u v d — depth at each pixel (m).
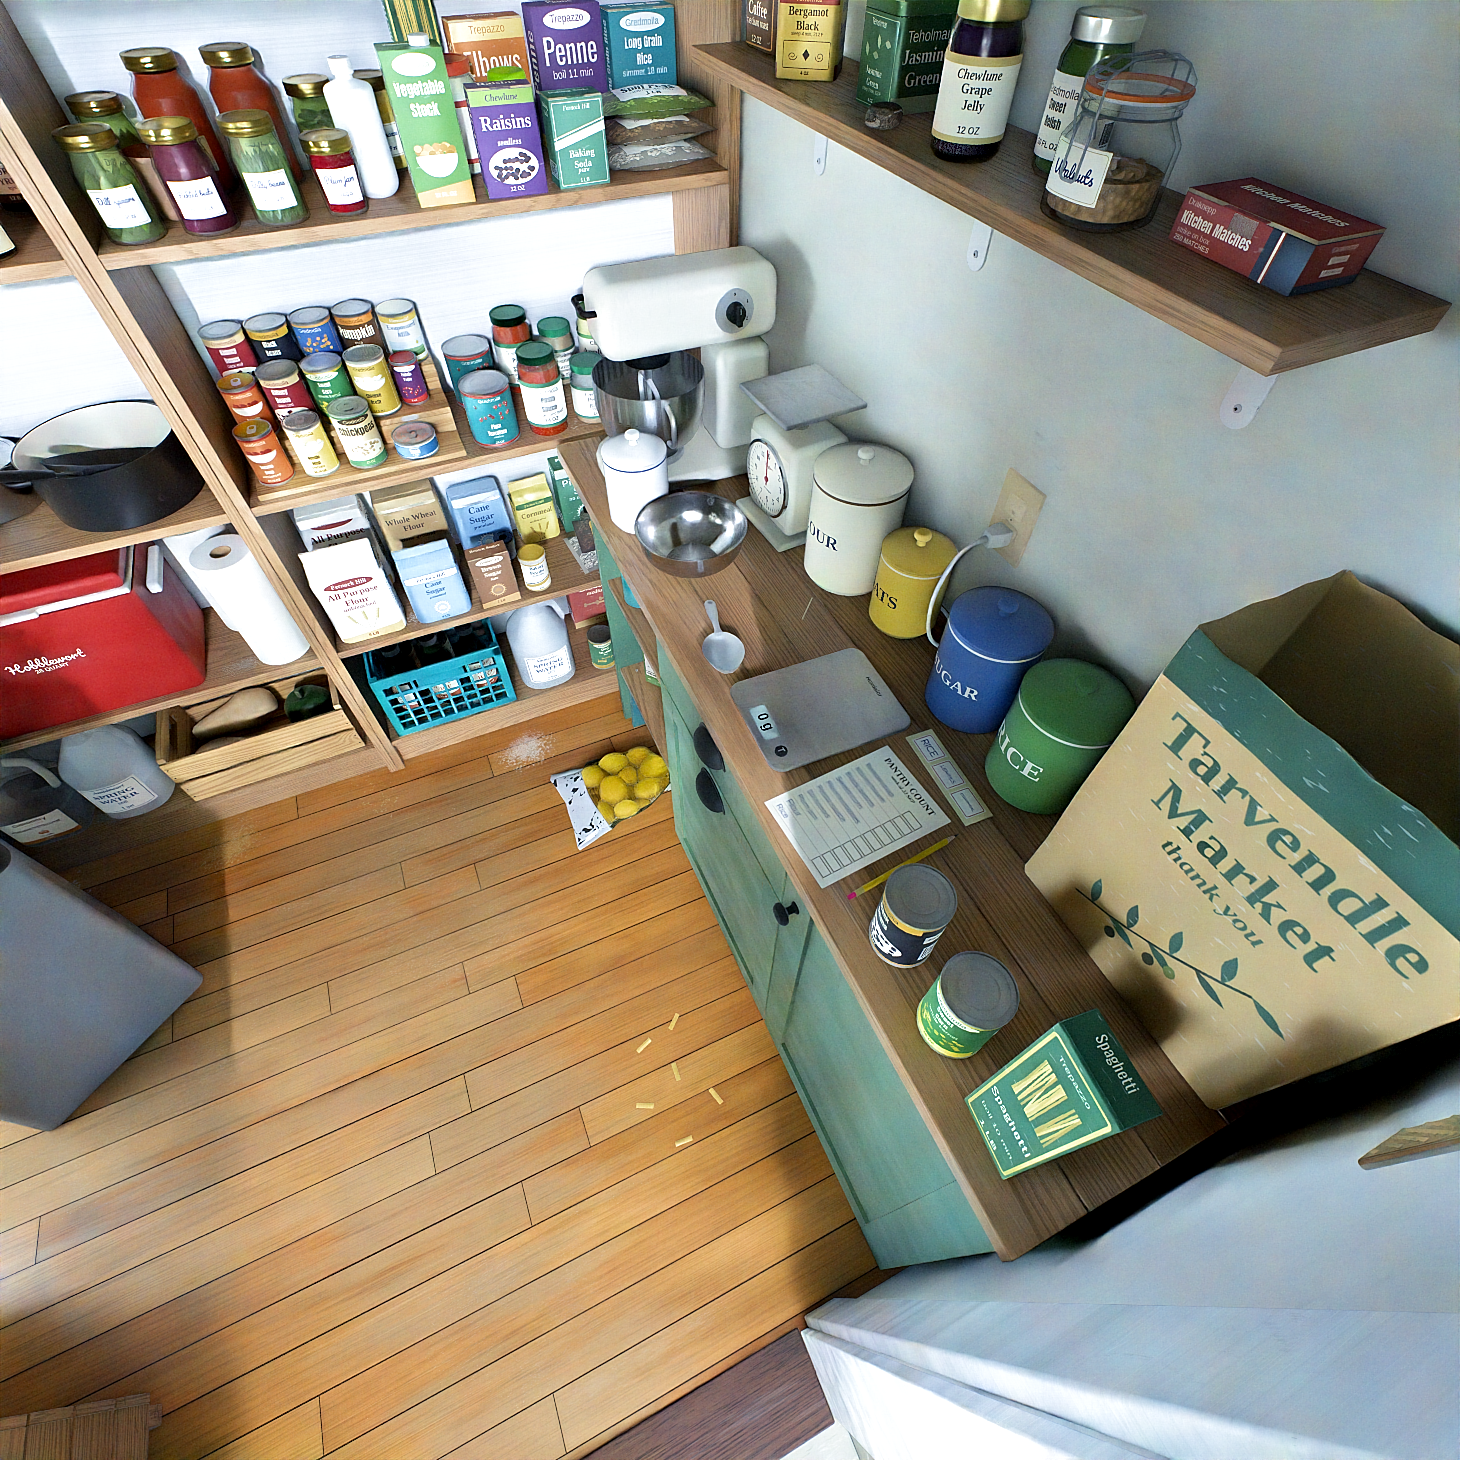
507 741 2.146
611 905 1.831
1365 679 0.631
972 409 0.992
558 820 1.982
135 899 1.834
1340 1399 0.198
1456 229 0.505
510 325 1.549
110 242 1.091
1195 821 0.635
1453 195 0.501
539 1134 1.518
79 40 1.101
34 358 1.341
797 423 1.104
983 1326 0.500
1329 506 0.632
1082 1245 0.693
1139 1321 0.341
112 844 1.885
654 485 1.238
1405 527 0.587
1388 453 0.581
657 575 1.242
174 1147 1.500
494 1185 1.462
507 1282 1.368
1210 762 0.602
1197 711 0.597
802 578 1.241
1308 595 0.623
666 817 1.990
